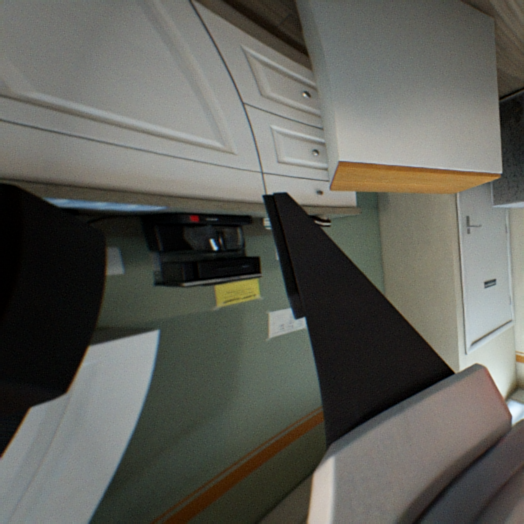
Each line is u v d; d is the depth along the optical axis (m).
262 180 1.424
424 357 0.053
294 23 1.533
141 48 1.296
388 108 1.169
